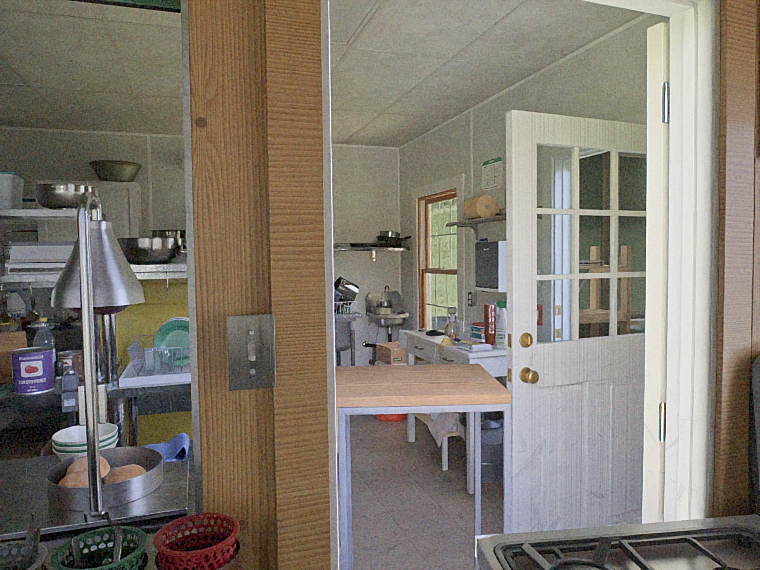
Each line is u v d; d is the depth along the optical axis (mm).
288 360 863
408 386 1878
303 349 870
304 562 885
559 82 3136
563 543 1000
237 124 837
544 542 999
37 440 4245
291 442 870
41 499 1113
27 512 1054
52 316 4635
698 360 1222
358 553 2584
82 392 1031
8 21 2505
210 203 829
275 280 851
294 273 860
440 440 3592
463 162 4289
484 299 4036
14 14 2435
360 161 5492
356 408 1750
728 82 1154
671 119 1272
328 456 891
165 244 2389
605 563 911
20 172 4510
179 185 4933
